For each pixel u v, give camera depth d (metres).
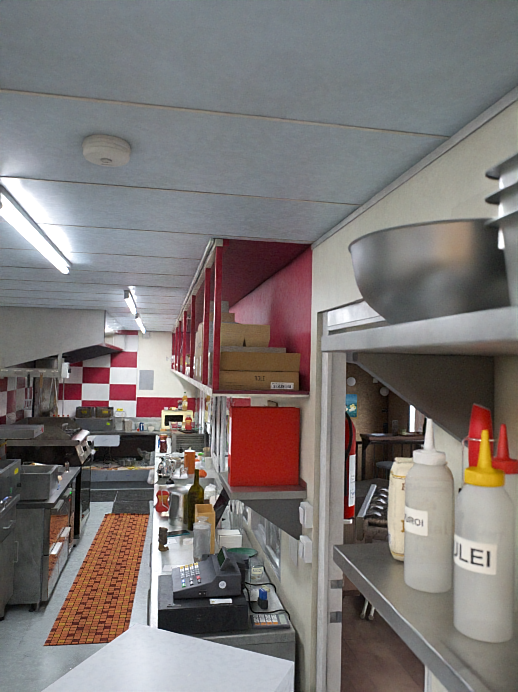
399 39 0.807
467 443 0.963
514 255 0.546
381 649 3.531
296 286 2.430
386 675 3.233
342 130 1.124
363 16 0.756
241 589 2.268
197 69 0.902
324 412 2.043
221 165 1.339
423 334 0.616
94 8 0.751
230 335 2.416
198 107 1.037
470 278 0.684
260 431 2.236
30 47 0.849
